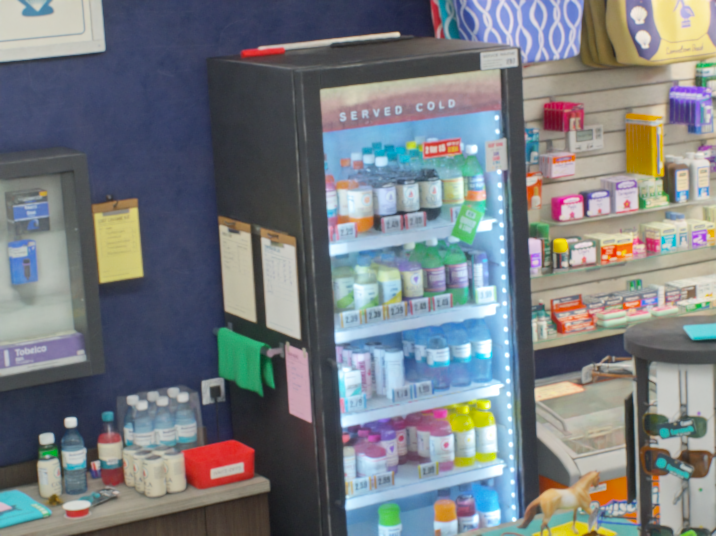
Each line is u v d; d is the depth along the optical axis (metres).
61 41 5.980
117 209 6.123
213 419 6.447
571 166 6.868
